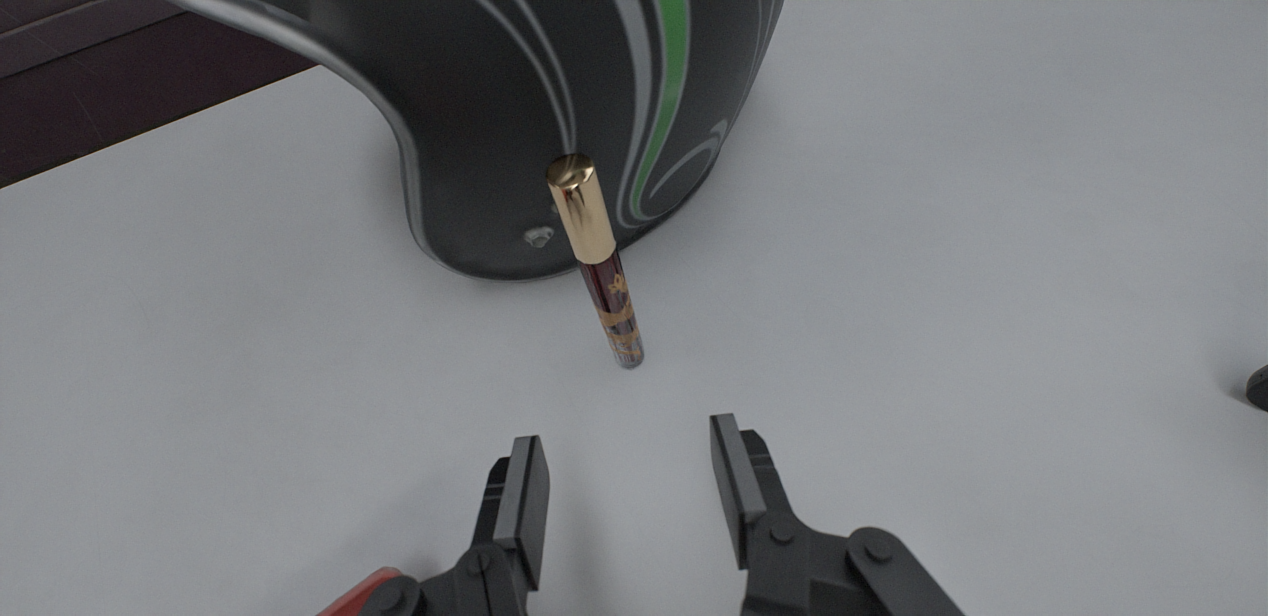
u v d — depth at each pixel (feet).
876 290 0.810
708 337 0.816
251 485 0.815
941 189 0.891
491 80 0.513
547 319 0.887
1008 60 1.031
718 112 0.736
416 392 0.854
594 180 0.486
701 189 0.987
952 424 0.686
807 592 0.325
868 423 0.705
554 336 0.867
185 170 1.329
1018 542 0.604
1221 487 0.599
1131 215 0.804
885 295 0.803
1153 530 0.588
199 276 1.101
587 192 0.485
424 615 0.360
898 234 0.858
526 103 0.542
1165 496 0.604
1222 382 0.657
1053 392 0.685
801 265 0.858
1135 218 0.800
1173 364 0.678
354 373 0.896
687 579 0.642
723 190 0.976
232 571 0.746
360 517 0.757
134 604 0.745
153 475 0.856
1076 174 0.861
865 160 0.956
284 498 0.793
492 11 0.466
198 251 1.146
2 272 1.229
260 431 0.866
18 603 0.776
